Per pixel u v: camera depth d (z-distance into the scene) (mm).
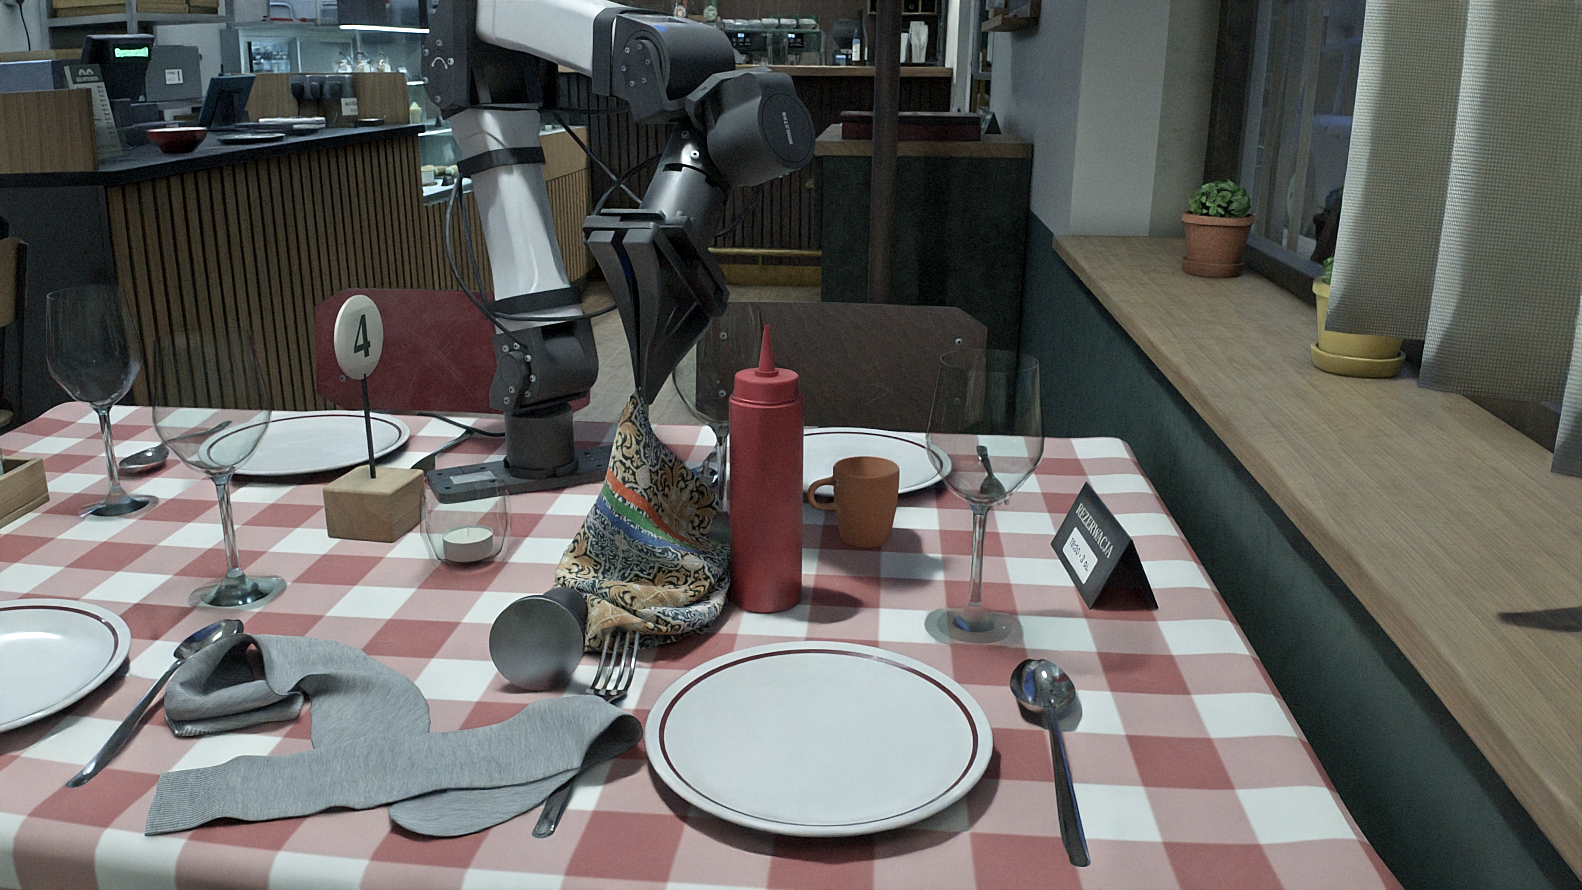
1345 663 710
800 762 648
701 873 560
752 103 793
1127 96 1799
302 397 3218
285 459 1129
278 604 839
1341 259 560
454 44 970
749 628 810
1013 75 2815
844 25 7956
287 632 798
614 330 5108
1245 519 920
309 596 853
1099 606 851
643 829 597
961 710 687
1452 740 564
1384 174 542
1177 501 1131
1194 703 721
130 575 880
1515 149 434
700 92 816
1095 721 701
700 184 829
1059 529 955
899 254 2449
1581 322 360
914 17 7905
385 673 738
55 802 593
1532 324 449
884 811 603
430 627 809
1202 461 1048
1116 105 1805
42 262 2397
